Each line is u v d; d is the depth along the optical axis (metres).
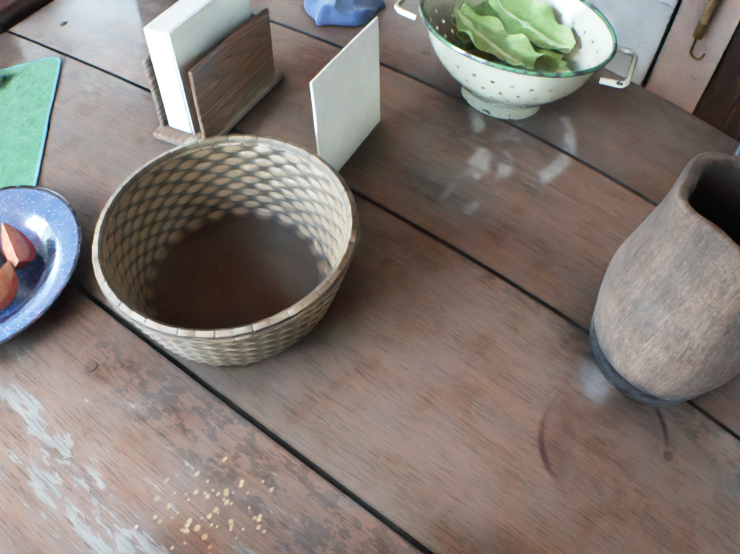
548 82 0.487
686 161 0.558
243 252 0.517
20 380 0.486
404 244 0.520
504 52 0.532
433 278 0.504
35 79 0.658
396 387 0.465
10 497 0.444
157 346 0.492
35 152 0.598
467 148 0.568
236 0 0.519
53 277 0.506
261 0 0.702
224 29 0.529
